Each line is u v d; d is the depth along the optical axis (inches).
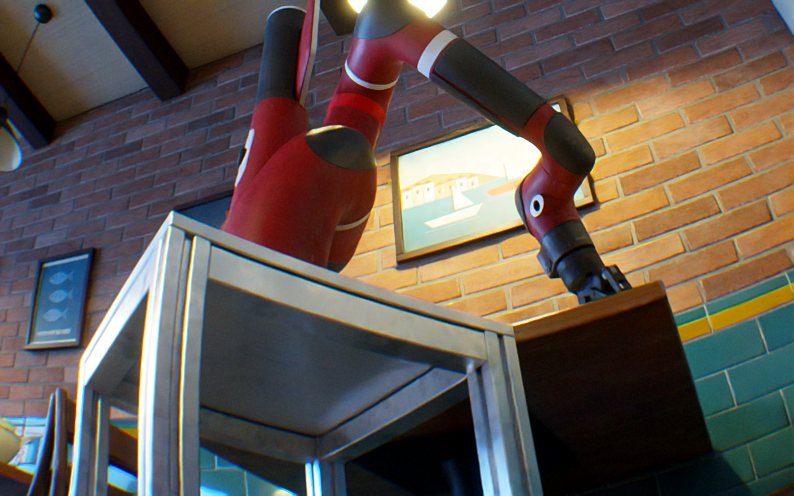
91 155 112.10
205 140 105.12
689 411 43.82
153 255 23.92
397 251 78.84
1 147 89.77
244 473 62.49
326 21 116.88
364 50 54.31
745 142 75.20
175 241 22.83
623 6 96.88
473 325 28.93
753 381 55.92
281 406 32.47
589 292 47.40
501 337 29.58
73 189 106.97
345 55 108.64
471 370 28.35
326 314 24.91
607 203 75.97
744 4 89.91
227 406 32.34
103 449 26.03
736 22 87.99
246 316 26.96
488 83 50.75
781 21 85.52
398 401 31.44
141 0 110.79
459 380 28.94
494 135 87.48
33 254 98.07
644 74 87.14
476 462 42.75
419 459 42.43
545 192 50.75
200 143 104.92
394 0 53.71
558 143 49.33
